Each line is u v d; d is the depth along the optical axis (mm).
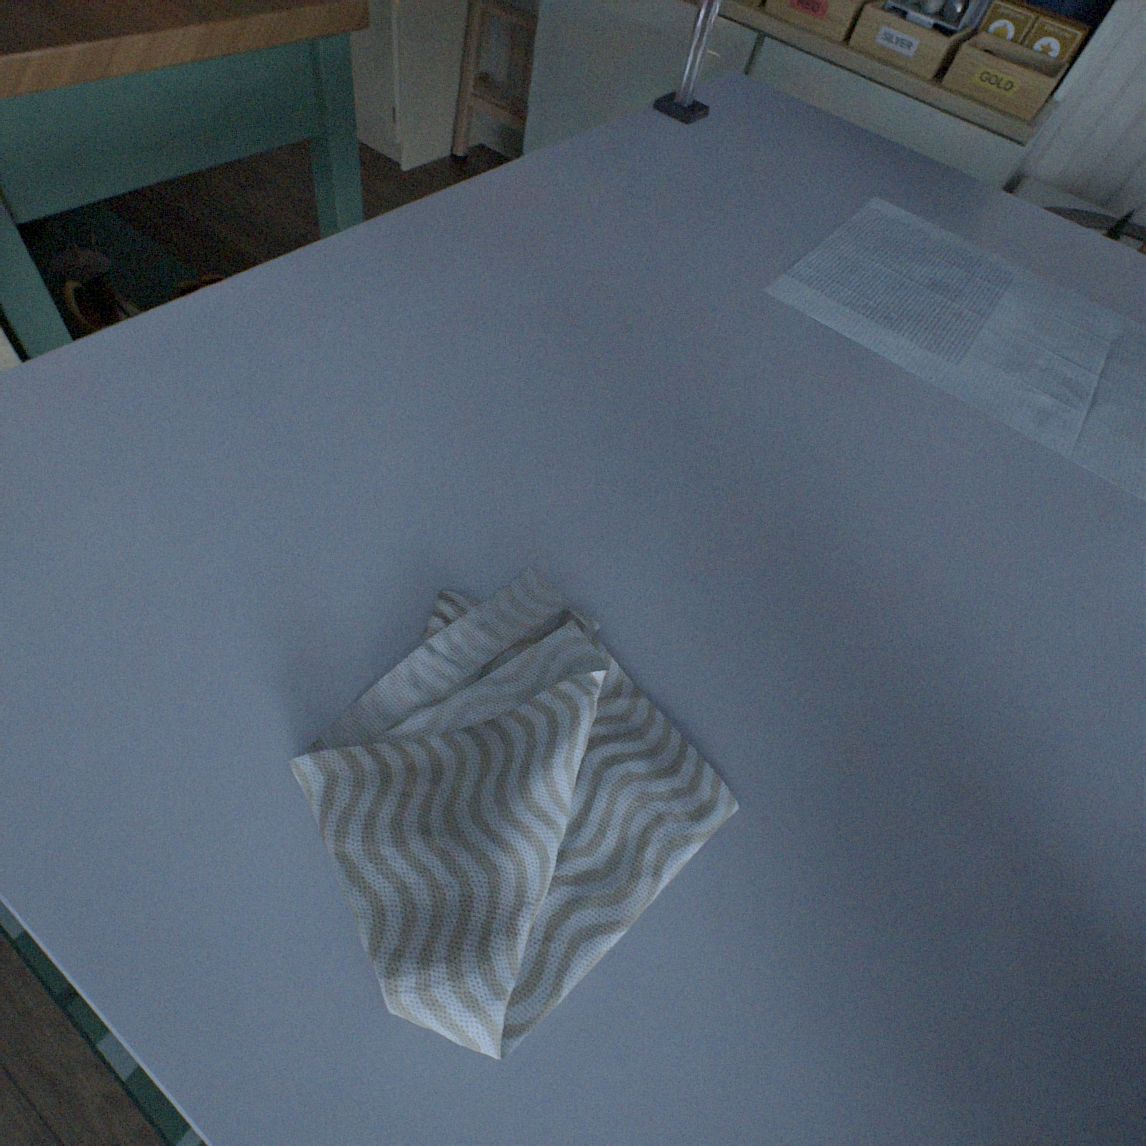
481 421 505
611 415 534
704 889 335
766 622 439
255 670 362
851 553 489
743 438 545
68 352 475
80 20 737
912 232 835
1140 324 792
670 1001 304
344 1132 260
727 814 354
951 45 1425
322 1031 277
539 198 723
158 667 354
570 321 600
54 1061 882
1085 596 505
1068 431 632
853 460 553
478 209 688
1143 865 383
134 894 293
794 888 343
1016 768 407
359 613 392
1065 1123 303
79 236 1611
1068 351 723
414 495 452
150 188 2091
